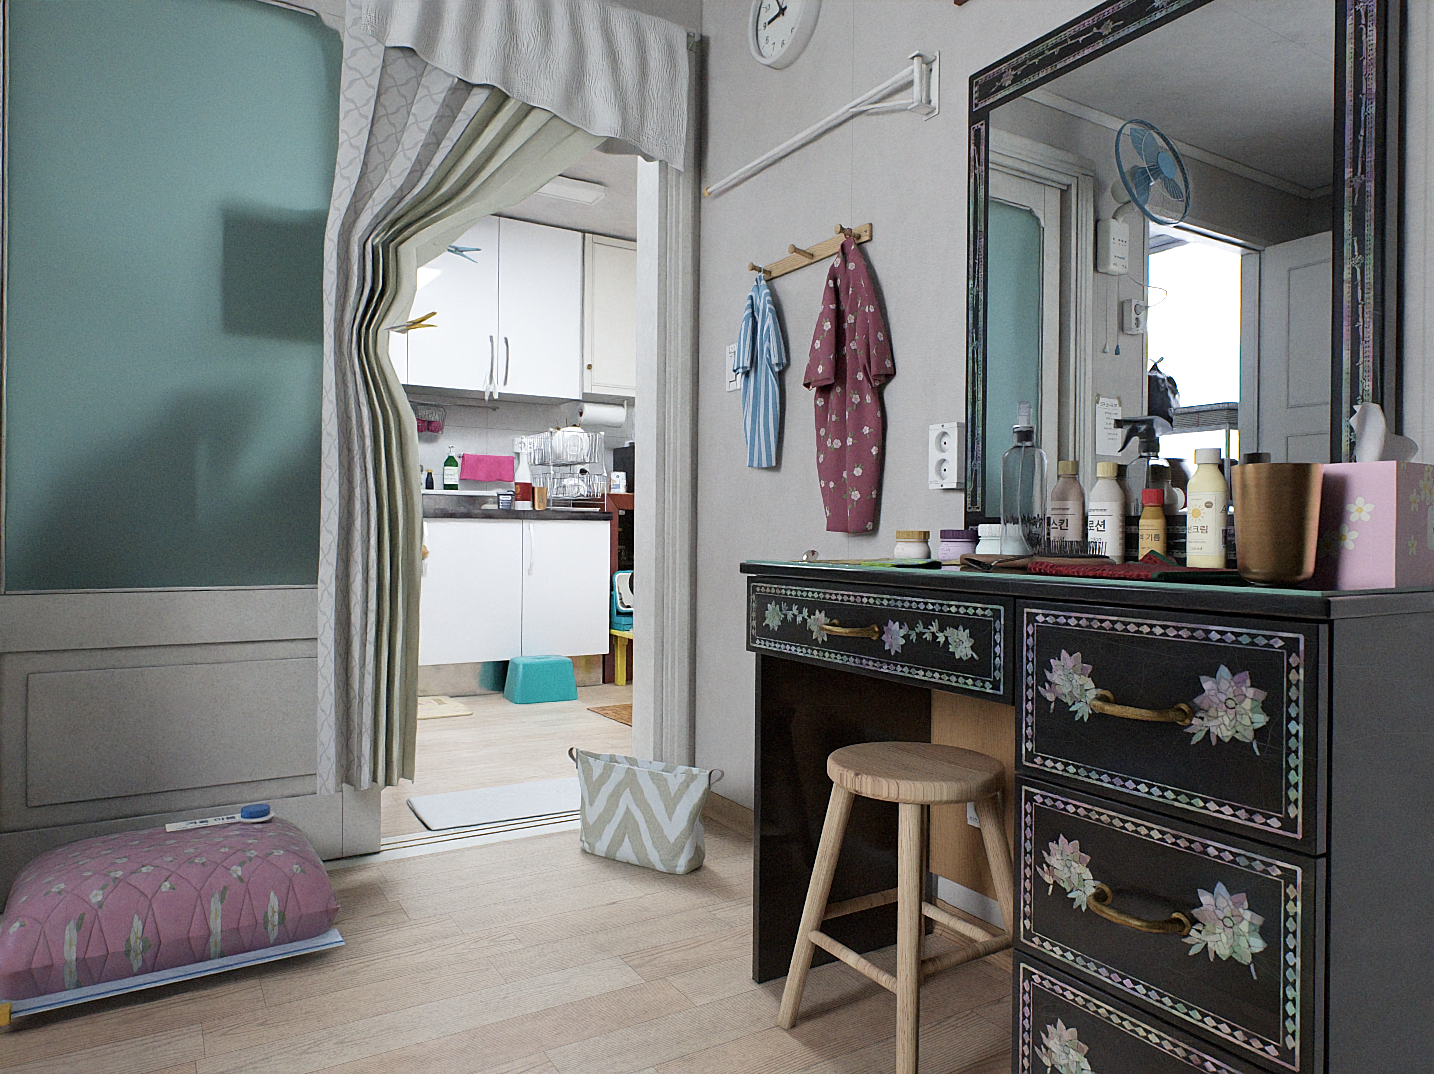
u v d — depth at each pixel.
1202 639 0.889
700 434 2.560
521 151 2.251
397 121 2.101
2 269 1.806
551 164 2.290
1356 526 0.897
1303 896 0.809
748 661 2.347
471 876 2.039
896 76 1.829
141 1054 1.339
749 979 1.582
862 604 1.313
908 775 1.307
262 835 1.730
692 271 2.539
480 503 4.718
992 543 1.453
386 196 2.082
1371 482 0.886
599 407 4.925
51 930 1.446
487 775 2.879
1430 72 1.103
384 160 2.085
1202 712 0.888
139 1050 1.350
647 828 2.101
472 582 4.183
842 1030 1.422
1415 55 1.116
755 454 2.239
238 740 2.021
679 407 2.519
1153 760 0.931
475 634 4.191
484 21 2.180
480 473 4.758
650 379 2.530
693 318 2.562
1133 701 0.950
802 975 1.420
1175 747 0.911
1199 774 0.890
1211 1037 0.878
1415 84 1.116
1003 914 1.353
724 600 2.447
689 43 2.471
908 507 1.856
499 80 2.174
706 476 2.531
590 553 4.476
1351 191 1.127
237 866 1.612
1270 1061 0.832
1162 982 0.921
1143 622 0.942
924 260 1.823
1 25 1.798
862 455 1.895
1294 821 0.816
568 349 4.752
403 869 2.077
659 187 2.500
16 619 1.816
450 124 2.168
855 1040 1.394
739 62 2.403
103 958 1.474
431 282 4.396
